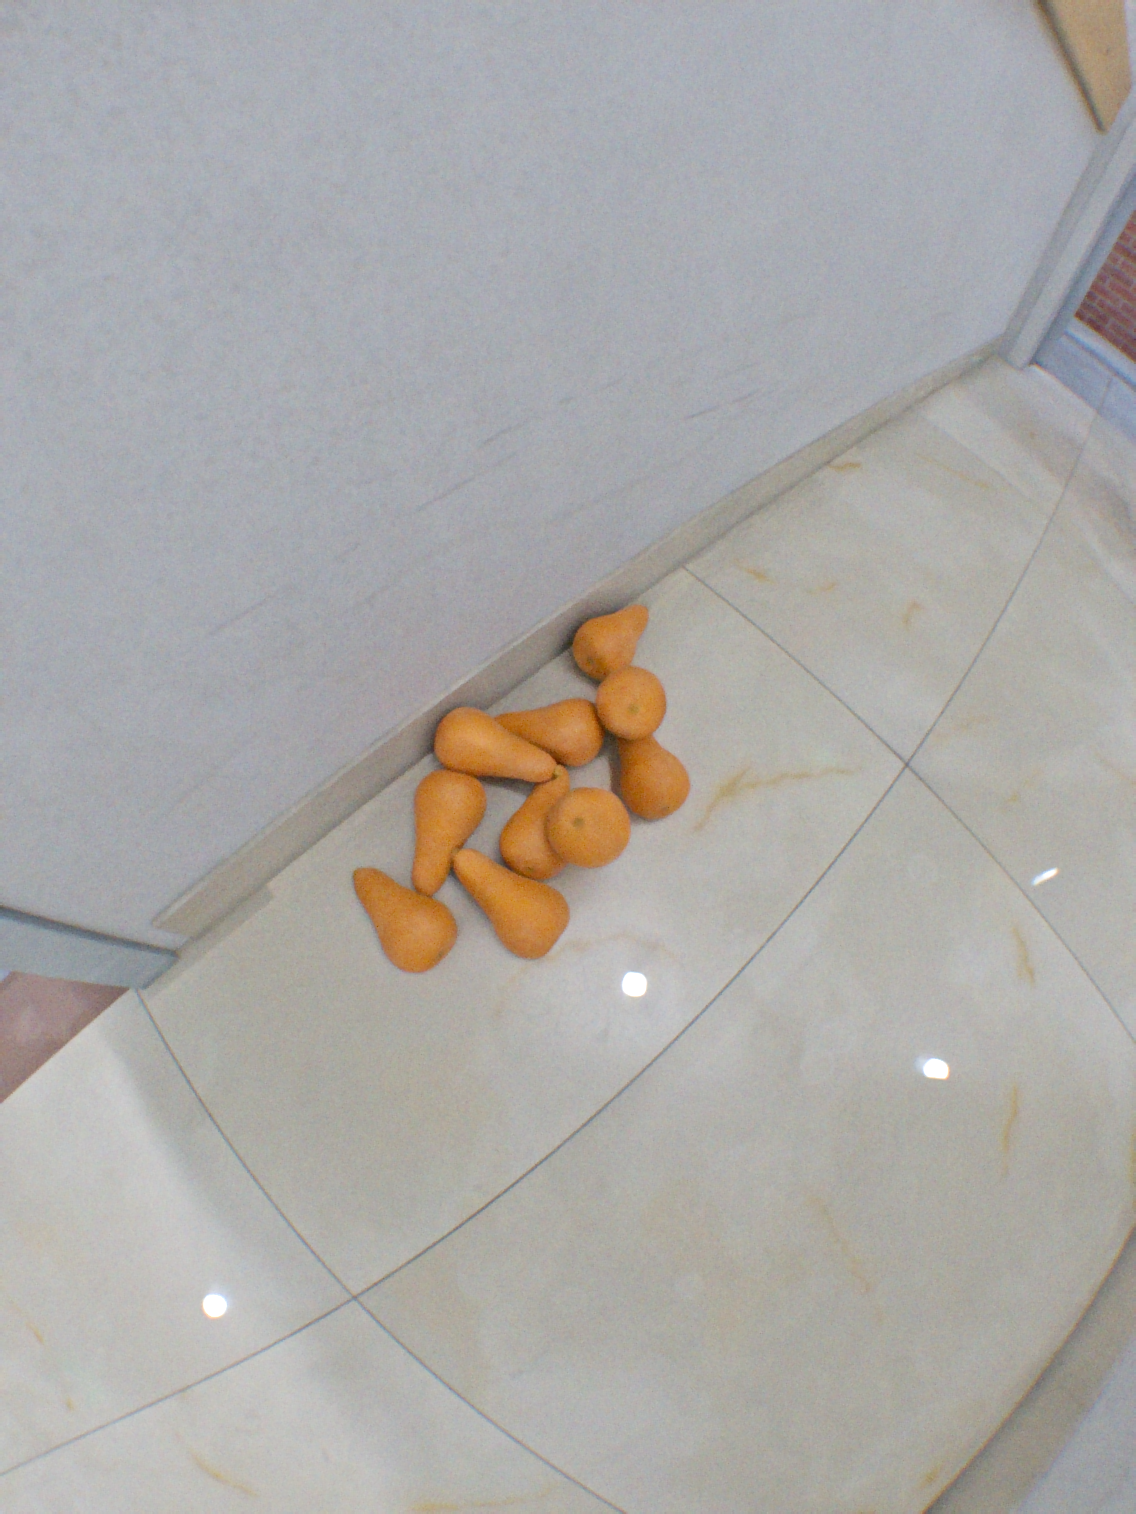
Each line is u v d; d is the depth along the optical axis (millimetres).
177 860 410
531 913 456
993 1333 308
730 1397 321
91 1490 213
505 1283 384
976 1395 274
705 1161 429
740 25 143
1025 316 954
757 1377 329
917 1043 461
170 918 442
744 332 403
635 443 437
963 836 546
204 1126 433
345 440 261
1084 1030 445
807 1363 330
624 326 320
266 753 405
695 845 547
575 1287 382
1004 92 248
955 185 367
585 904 525
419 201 177
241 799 420
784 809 562
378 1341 354
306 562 305
